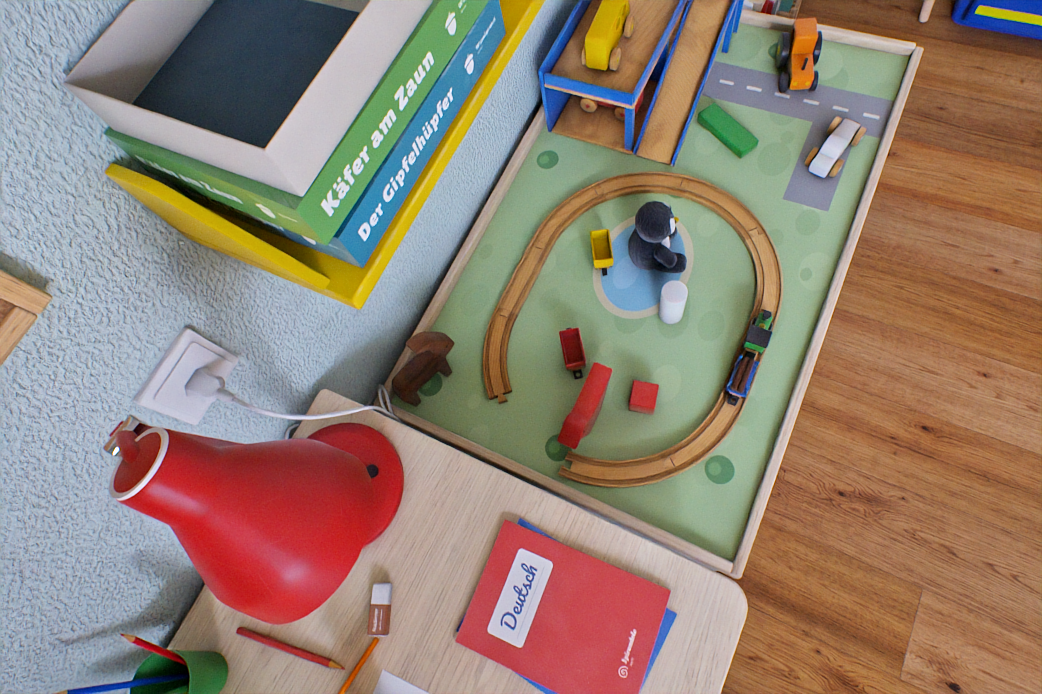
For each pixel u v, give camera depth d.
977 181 1.538
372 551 0.730
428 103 0.492
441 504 0.738
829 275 0.959
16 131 0.409
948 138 1.595
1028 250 1.453
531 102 1.146
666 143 1.077
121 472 0.350
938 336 1.411
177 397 0.607
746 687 1.215
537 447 0.929
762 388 0.909
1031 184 1.513
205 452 0.364
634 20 1.029
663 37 1.004
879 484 1.314
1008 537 1.241
